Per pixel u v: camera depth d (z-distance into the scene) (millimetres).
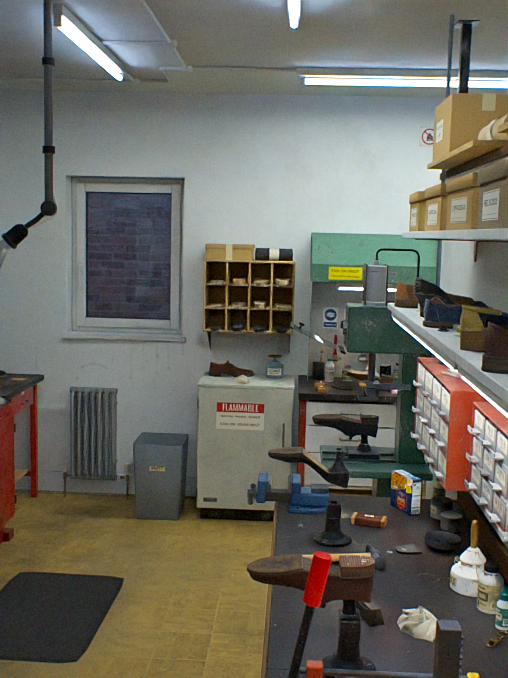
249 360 5556
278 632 1976
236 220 5445
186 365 5582
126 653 3569
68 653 3545
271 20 3494
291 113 5342
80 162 5450
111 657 3533
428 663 1849
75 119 5417
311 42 3872
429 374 2657
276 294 5464
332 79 4465
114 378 5619
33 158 5462
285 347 5533
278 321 5485
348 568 1749
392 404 4914
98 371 5618
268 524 5205
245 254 5214
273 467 5150
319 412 4929
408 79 4713
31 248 5537
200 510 5271
